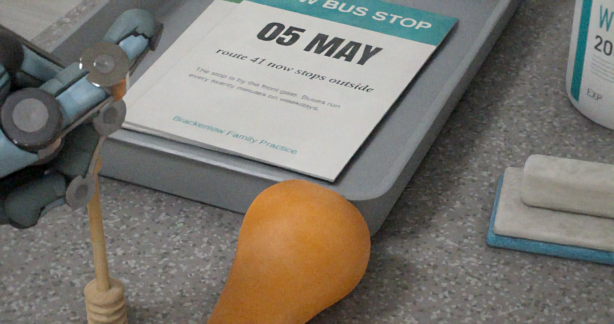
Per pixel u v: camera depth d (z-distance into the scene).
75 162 0.548
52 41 0.937
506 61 0.917
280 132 0.833
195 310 0.713
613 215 0.750
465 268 0.741
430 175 0.811
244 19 0.945
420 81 0.891
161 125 0.839
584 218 0.755
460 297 0.722
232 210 0.779
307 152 0.815
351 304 0.717
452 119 0.860
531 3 0.982
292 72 0.889
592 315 0.711
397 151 0.826
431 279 0.734
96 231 0.662
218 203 0.779
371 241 0.760
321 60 0.901
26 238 0.762
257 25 0.939
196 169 0.769
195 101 0.861
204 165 0.764
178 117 0.846
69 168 0.548
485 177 0.809
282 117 0.846
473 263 0.745
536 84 0.893
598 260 0.742
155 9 0.959
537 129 0.851
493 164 0.820
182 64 0.897
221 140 0.826
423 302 0.719
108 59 0.510
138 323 0.705
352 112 0.851
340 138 0.828
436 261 0.746
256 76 0.885
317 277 0.674
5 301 0.719
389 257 0.749
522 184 0.757
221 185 0.768
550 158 0.756
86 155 0.548
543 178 0.747
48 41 0.937
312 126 0.838
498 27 0.920
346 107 0.855
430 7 0.971
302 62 0.899
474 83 0.894
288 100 0.862
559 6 0.978
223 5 0.966
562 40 0.939
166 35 0.938
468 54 0.847
